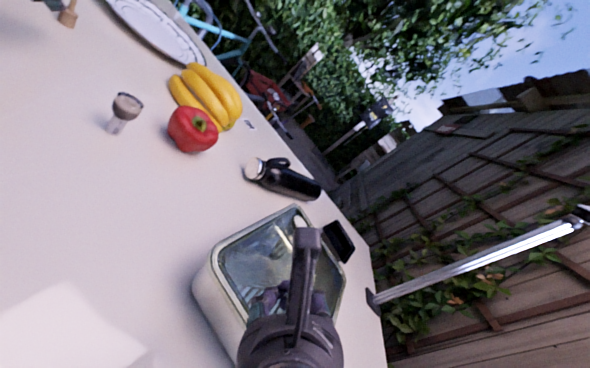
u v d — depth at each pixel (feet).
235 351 0.766
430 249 3.249
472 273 2.429
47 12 1.082
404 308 2.851
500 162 3.932
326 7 9.633
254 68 9.487
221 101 1.591
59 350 0.522
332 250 1.882
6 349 0.469
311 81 15.816
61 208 0.681
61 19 1.093
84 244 0.673
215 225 1.130
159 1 2.339
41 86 0.850
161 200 0.970
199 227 1.044
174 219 0.965
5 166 0.636
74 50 1.076
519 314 1.974
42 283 0.562
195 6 5.296
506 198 3.233
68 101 0.900
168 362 0.666
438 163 5.751
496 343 1.938
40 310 0.535
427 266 3.177
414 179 5.935
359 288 2.066
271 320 0.357
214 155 1.484
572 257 2.088
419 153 7.387
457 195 4.078
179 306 0.779
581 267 1.932
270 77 11.845
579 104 4.172
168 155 1.157
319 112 16.426
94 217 0.735
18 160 0.667
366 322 1.787
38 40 0.955
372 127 14.615
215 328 0.791
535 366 1.671
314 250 0.320
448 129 7.041
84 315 0.587
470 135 5.683
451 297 2.442
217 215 1.182
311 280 0.337
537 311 1.907
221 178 1.397
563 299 1.857
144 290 0.725
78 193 0.739
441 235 3.455
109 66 1.199
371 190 7.564
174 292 0.793
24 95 0.785
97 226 0.727
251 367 0.304
